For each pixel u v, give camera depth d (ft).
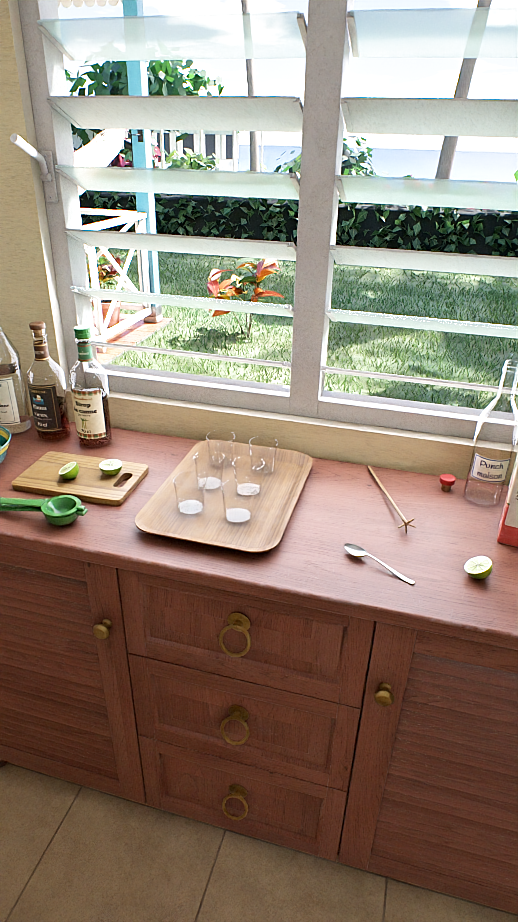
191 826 4.829
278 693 3.590
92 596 3.636
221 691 3.765
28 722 4.562
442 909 4.328
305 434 4.401
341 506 3.800
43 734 4.576
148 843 4.703
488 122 3.394
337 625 3.239
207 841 4.728
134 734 4.206
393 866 4.113
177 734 4.067
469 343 16.531
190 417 4.604
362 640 3.206
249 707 3.745
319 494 3.923
